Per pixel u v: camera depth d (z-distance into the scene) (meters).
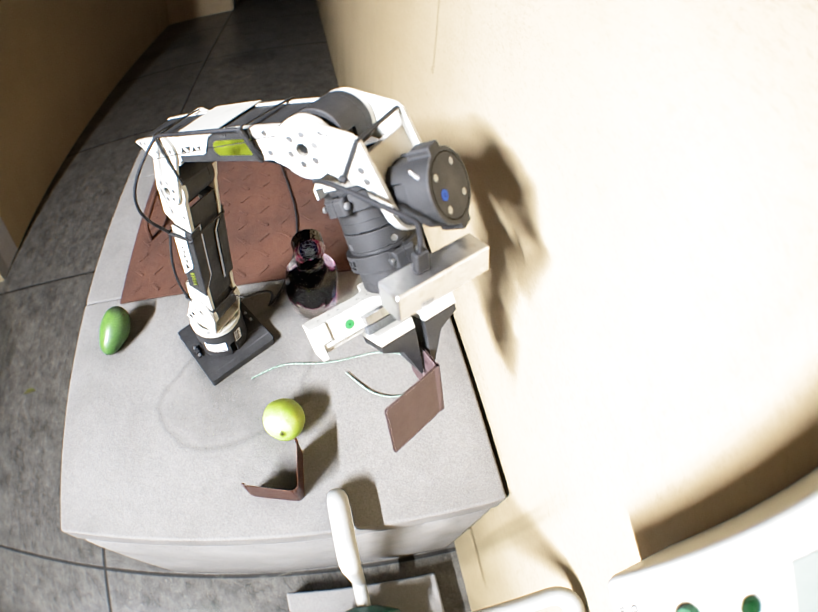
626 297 0.354
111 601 0.877
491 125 0.575
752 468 0.202
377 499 0.660
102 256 0.949
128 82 3.019
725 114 0.195
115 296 0.874
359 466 0.692
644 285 0.326
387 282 0.333
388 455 0.706
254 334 0.816
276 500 0.647
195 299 0.676
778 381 0.185
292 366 0.798
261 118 0.365
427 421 0.443
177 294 0.881
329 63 2.970
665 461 0.305
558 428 0.506
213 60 3.137
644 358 0.335
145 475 0.645
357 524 0.633
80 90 2.342
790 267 0.170
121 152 2.247
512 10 0.429
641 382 0.341
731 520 0.198
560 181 0.433
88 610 0.832
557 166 0.432
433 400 0.440
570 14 0.326
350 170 0.326
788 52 0.119
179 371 0.775
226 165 1.160
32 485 1.049
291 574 1.034
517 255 0.570
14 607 0.723
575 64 0.349
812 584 0.078
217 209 0.563
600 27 0.292
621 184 0.333
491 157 0.598
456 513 0.669
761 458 0.195
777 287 0.183
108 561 0.961
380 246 0.380
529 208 0.515
